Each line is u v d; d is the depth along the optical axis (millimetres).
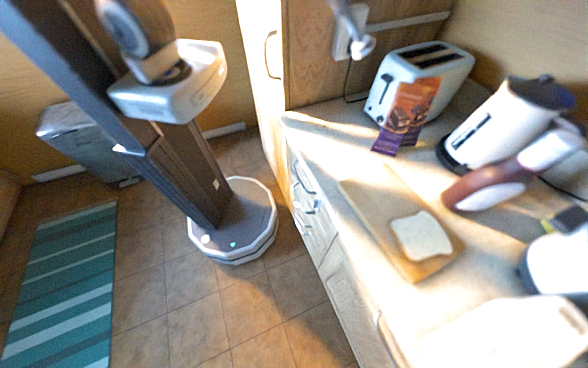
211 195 1038
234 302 1175
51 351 1043
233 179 1355
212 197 1051
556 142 308
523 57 537
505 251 447
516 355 255
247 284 1228
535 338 264
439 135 653
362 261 433
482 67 624
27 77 1140
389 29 628
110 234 1390
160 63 477
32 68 1120
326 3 505
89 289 1202
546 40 492
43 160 1516
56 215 1471
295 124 677
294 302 1177
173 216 1473
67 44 394
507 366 249
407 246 422
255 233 1148
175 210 1500
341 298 843
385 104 602
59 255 1309
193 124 804
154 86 470
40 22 354
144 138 598
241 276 1253
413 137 594
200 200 944
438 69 512
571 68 472
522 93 406
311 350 1057
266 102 969
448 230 456
